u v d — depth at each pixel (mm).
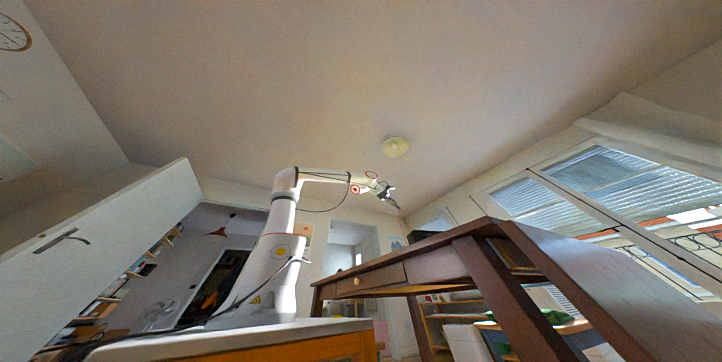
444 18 1169
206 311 3891
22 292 824
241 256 5375
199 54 1257
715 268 1040
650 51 1400
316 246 2312
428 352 1005
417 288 757
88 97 1456
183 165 1548
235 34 1178
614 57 1422
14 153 1226
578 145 1826
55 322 1014
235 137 1865
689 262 1102
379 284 581
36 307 899
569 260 267
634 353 163
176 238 3505
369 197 3054
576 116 1881
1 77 1052
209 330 245
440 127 1903
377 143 2042
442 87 1547
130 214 1222
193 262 3332
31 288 851
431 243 414
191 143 1898
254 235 4252
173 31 1149
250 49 1250
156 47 1212
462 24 1200
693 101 1352
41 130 1299
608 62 1451
